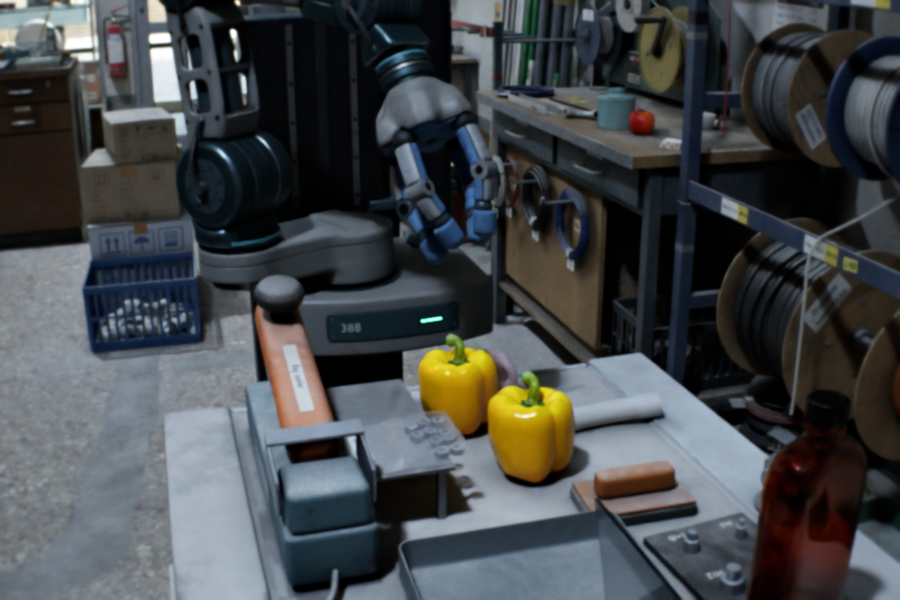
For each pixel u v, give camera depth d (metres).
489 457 1.034
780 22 2.604
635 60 3.097
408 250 1.499
